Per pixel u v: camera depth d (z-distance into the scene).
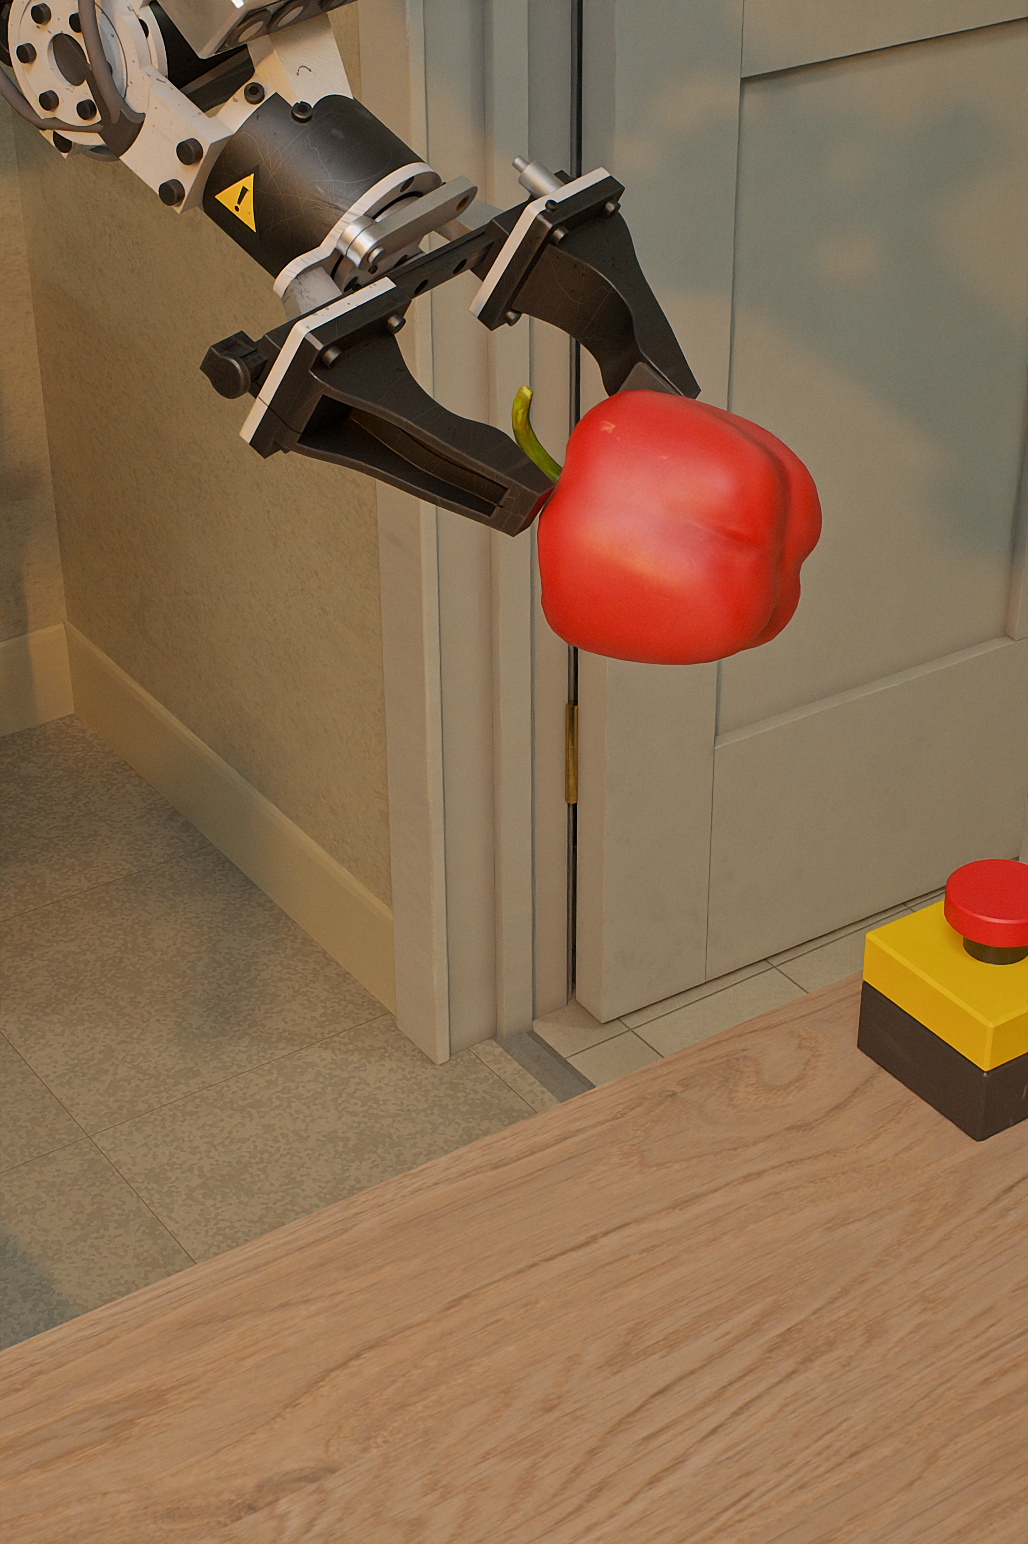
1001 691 2.267
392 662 1.990
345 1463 0.825
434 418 0.739
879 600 2.152
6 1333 1.894
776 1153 0.948
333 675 2.115
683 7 1.763
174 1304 0.885
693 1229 0.914
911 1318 0.877
